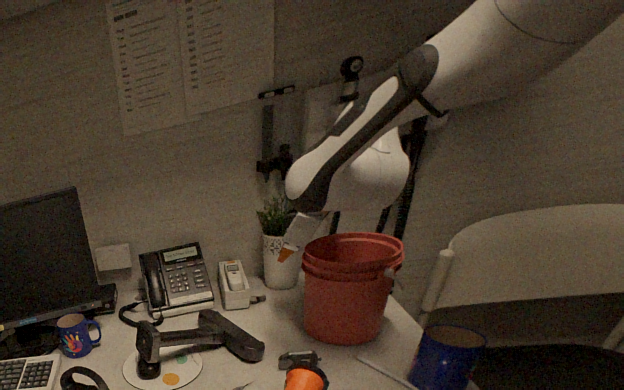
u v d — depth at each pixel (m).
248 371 0.836
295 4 0.845
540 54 0.378
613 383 0.867
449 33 0.422
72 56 0.984
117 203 1.168
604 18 0.347
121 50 0.955
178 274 1.127
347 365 0.783
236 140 1.011
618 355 0.944
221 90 0.954
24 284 1.046
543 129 0.873
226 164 1.047
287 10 0.853
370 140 0.511
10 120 1.101
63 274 1.040
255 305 1.055
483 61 0.402
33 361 1.022
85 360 1.019
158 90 0.985
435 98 0.443
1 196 1.234
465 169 0.943
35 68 1.017
